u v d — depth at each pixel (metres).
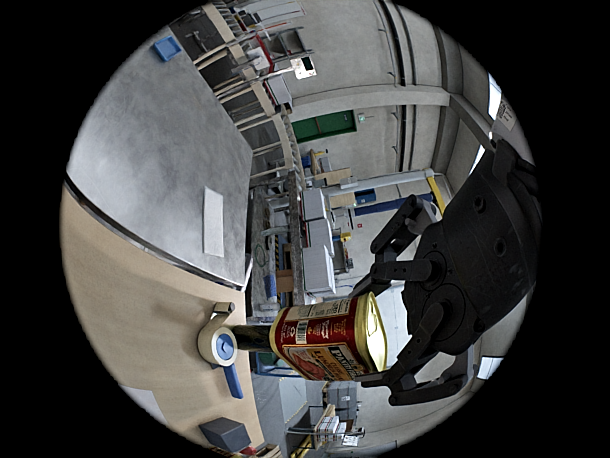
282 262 3.352
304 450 1.654
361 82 4.138
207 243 0.539
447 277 0.083
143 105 0.293
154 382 0.194
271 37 2.849
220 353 0.387
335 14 2.164
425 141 5.881
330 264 2.121
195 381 0.311
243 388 0.468
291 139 2.841
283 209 2.948
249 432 0.343
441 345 0.068
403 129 5.375
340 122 5.618
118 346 0.159
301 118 4.794
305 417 2.576
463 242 0.056
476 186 0.054
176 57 0.360
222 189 0.670
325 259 1.894
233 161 0.773
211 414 0.277
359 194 7.260
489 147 2.655
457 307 0.069
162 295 0.336
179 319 0.362
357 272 6.644
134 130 0.284
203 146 0.578
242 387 0.466
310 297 2.137
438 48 2.234
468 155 4.625
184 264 0.455
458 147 5.151
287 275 2.753
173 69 0.370
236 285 0.665
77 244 0.132
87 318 0.105
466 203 0.059
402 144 5.984
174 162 0.440
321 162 6.060
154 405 0.135
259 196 2.555
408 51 2.841
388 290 5.991
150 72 0.270
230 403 0.373
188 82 0.468
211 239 0.561
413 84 3.861
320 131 5.826
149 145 0.344
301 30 2.711
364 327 0.121
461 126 4.362
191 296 0.427
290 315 0.167
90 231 0.174
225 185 0.693
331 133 5.931
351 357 0.127
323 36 2.883
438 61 2.740
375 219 7.225
